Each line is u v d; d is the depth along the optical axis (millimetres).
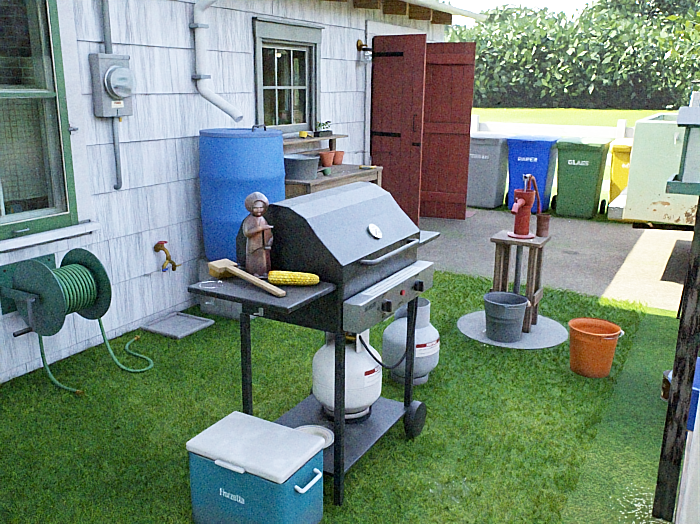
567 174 7939
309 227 2307
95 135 3815
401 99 6394
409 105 6349
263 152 4241
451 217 7819
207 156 4257
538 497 2601
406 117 6397
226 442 2355
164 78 4215
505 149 8455
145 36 4035
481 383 3574
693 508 248
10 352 3539
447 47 7372
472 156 8461
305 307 2398
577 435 3058
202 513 2391
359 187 2786
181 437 2977
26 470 2713
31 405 3281
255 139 4195
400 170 6561
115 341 4065
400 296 2567
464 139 7551
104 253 3994
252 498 2246
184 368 3706
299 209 2351
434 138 7662
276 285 2274
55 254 3702
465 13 7381
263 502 2224
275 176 4340
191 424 3116
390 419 2915
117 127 3877
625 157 7579
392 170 6623
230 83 4768
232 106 4400
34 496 2559
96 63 3687
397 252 2510
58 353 3811
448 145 7628
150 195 4252
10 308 3492
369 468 2768
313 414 2950
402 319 3583
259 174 4252
